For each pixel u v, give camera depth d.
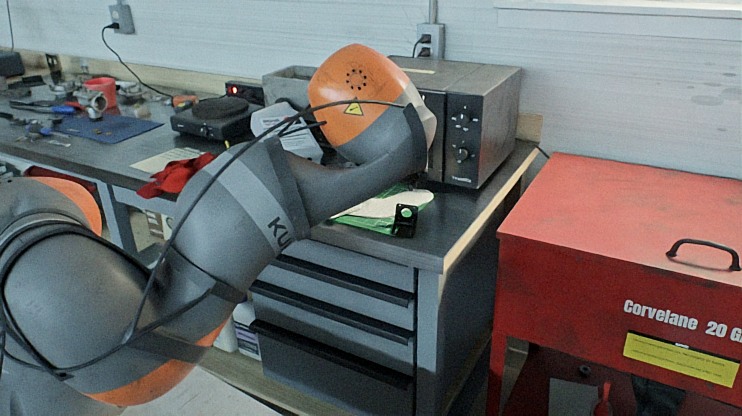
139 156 1.676
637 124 1.556
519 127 1.703
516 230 1.226
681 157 1.534
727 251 1.064
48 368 0.548
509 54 1.653
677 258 1.109
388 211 1.296
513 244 1.224
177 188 1.452
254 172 0.619
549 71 1.616
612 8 1.441
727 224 1.225
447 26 1.712
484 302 1.820
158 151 1.708
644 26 1.442
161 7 2.270
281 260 1.418
